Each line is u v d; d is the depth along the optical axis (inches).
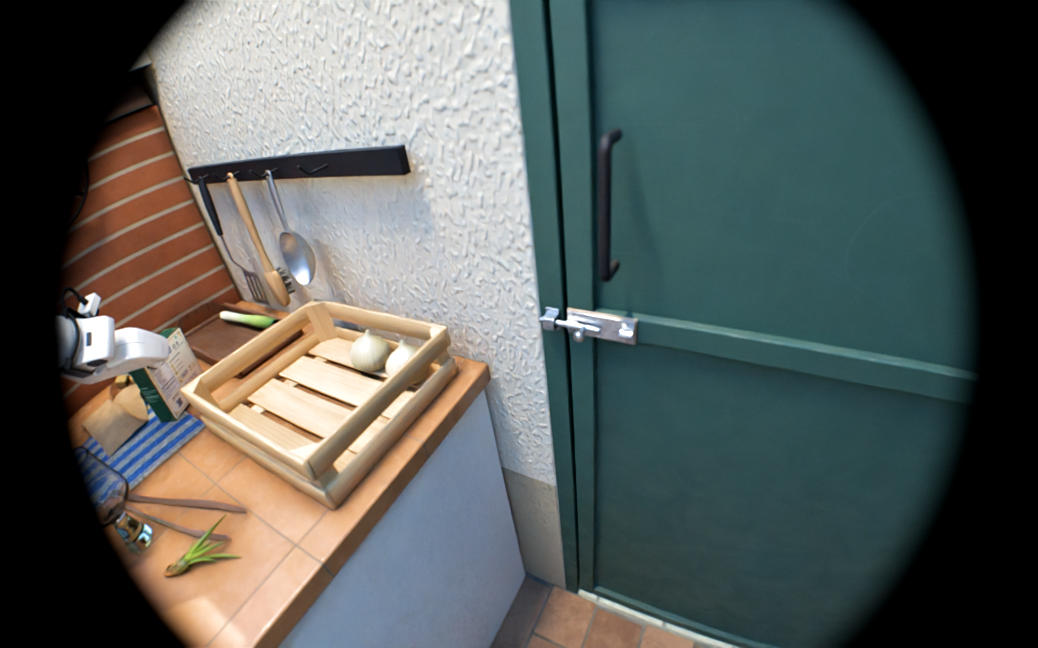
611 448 29.57
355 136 23.69
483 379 28.65
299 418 25.49
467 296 26.78
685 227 18.63
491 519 36.00
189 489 21.73
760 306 18.93
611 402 27.01
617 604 44.24
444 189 22.89
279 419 26.27
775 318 18.88
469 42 17.65
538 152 19.18
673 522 31.09
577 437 29.67
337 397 26.89
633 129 17.33
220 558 17.99
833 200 15.09
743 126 15.28
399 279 29.04
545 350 26.19
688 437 25.56
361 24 19.39
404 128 21.83
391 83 20.62
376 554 22.36
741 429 23.30
